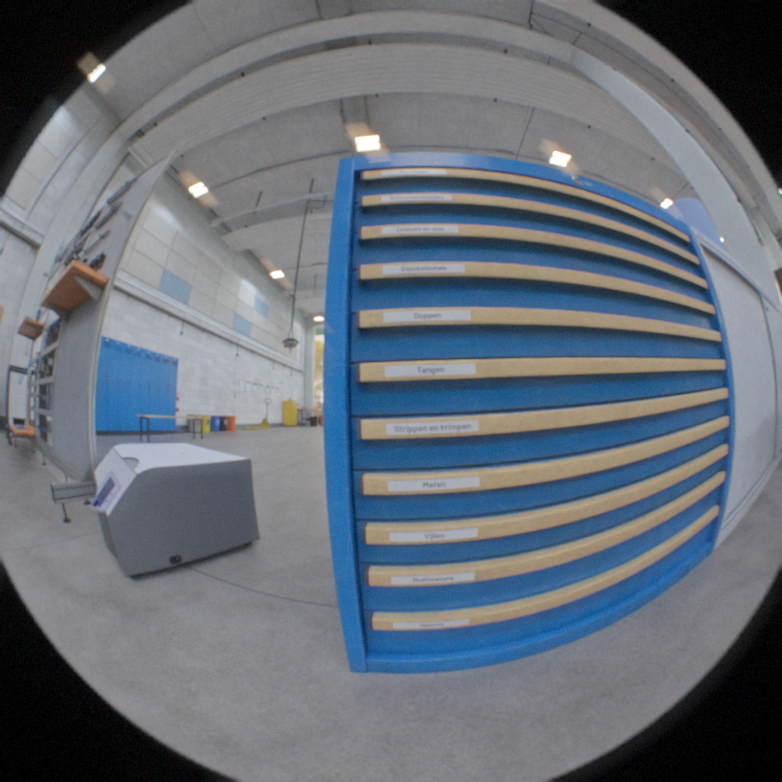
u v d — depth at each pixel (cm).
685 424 32.7
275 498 142.4
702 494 27.8
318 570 69.4
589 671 16.6
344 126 378.8
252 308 957.6
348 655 29.5
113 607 20.0
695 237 35.2
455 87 255.7
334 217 39.0
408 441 36.2
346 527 33.0
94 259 73.8
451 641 31.1
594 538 31.0
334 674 27.7
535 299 37.7
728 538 21.3
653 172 333.2
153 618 25.7
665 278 36.7
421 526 33.2
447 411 36.4
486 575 31.0
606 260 37.9
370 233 38.4
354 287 39.5
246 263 888.5
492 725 12.4
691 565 24.8
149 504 48.1
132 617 21.5
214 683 16.4
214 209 600.5
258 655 28.7
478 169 39.6
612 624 26.0
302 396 1501.9
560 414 33.3
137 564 37.6
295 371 1412.5
